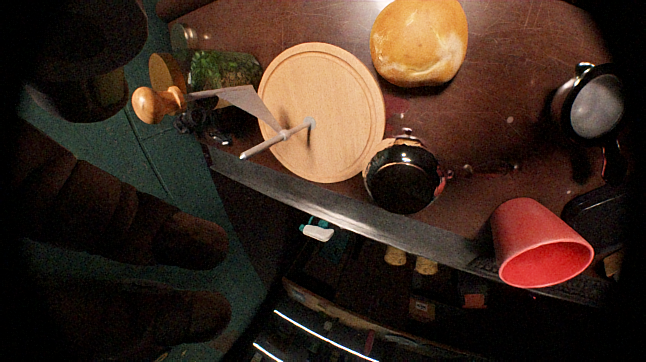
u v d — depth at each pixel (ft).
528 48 0.325
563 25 0.235
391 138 0.521
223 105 0.718
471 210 0.705
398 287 4.632
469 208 0.706
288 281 4.552
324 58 0.594
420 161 0.441
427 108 0.590
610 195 0.288
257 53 0.763
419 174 0.432
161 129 1.221
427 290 6.043
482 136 0.538
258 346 3.792
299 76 0.674
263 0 0.597
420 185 0.446
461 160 0.623
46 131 0.486
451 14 0.304
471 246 0.886
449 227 0.811
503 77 0.409
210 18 0.742
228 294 2.899
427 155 0.441
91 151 0.761
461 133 0.573
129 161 1.036
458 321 4.032
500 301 3.900
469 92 0.490
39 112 0.430
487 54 0.400
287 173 1.149
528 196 0.535
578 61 0.253
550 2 0.225
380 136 0.667
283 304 5.436
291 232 5.315
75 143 0.655
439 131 0.612
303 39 0.642
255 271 3.752
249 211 2.902
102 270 0.906
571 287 0.602
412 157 0.449
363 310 4.051
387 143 0.510
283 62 0.674
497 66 0.402
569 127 0.286
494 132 0.508
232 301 3.094
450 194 0.721
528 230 0.410
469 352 2.824
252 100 0.551
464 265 0.965
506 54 0.370
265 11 0.625
